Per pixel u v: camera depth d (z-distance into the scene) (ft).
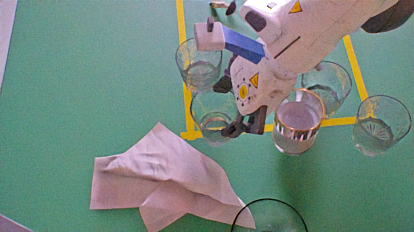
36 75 2.973
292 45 1.866
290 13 1.848
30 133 2.757
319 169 2.559
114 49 3.054
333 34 1.787
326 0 1.692
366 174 2.532
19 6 3.292
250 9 1.926
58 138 2.731
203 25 1.880
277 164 2.585
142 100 2.840
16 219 2.489
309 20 1.782
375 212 2.423
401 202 2.444
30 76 2.972
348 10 1.678
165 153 2.583
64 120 2.792
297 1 1.835
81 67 2.990
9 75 2.983
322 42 1.828
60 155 2.673
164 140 2.671
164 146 2.627
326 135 2.663
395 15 1.955
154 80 2.912
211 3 3.177
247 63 2.190
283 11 1.901
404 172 2.528
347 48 2.973
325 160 2.584
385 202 2.448
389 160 2.568
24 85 2.938
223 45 1.861
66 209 2.505
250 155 2.620
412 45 2.964
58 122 2.787
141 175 2.516
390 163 2.559
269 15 1.913
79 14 3.227
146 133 2.721
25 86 2.933
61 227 2.456
